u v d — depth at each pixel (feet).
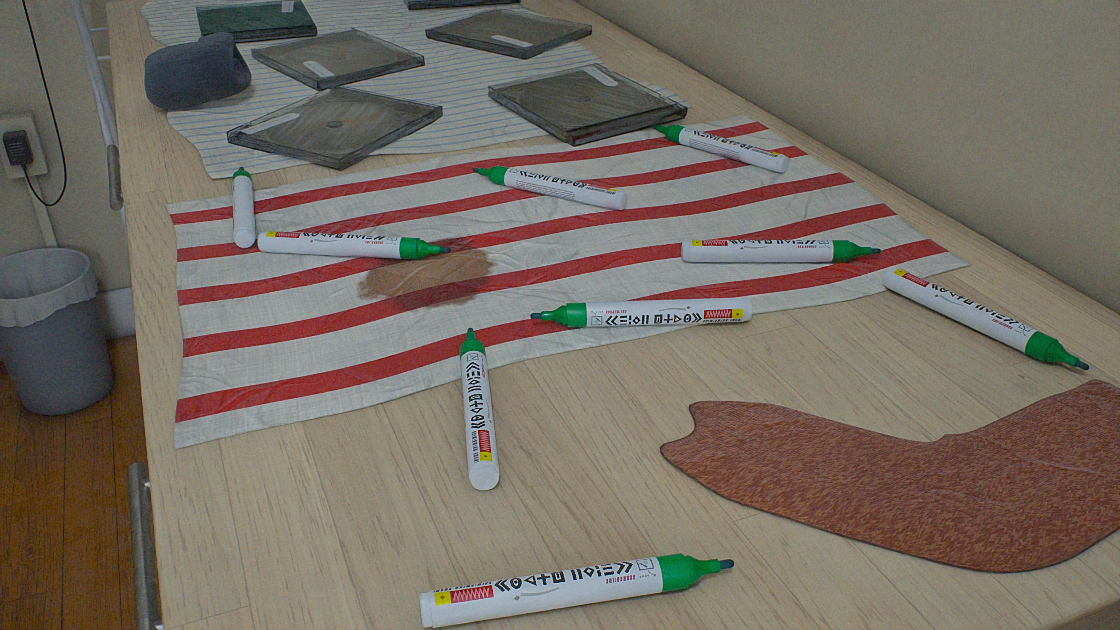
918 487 1.525
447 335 1.926
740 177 2.571
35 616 4.937
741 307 1.930
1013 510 1.479
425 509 1.509
